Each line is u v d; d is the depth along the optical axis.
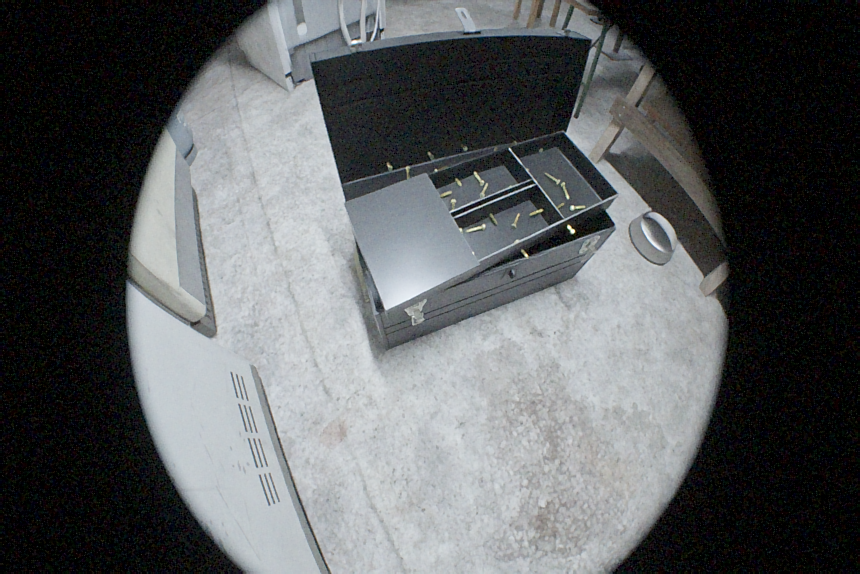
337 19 1.050
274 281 0.741
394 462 0.581
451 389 0.649
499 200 0.547
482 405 0.637
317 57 0.394
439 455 0.591
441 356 0.679
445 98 0.558
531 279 0.655
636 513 0.540
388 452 0.588
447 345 0.691
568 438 0.612
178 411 0.293
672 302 0.774
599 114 1.160
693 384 0.669
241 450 0.396
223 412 0.395
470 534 0.529
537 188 0.570
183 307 0.529
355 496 0.549
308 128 1.010
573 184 0.635
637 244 0.839
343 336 0.689
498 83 0.571
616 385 0.666
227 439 0.374
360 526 0.526
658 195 0.966
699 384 0.669
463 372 0.666
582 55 0.533
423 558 0.508
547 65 0.572
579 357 0.693
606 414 0.636
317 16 0.976
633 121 0.820
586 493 0.564
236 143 0.972
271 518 0.380
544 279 0.695
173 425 0.272
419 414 0.623
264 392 0.623
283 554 0.356
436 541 0.522
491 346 0.696
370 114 0.528
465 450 0.597
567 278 0.772
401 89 0.514
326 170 0.918
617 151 1.054
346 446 0.588
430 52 0.482
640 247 0.832
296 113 1.050
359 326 0.701
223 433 0.371
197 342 0.404
